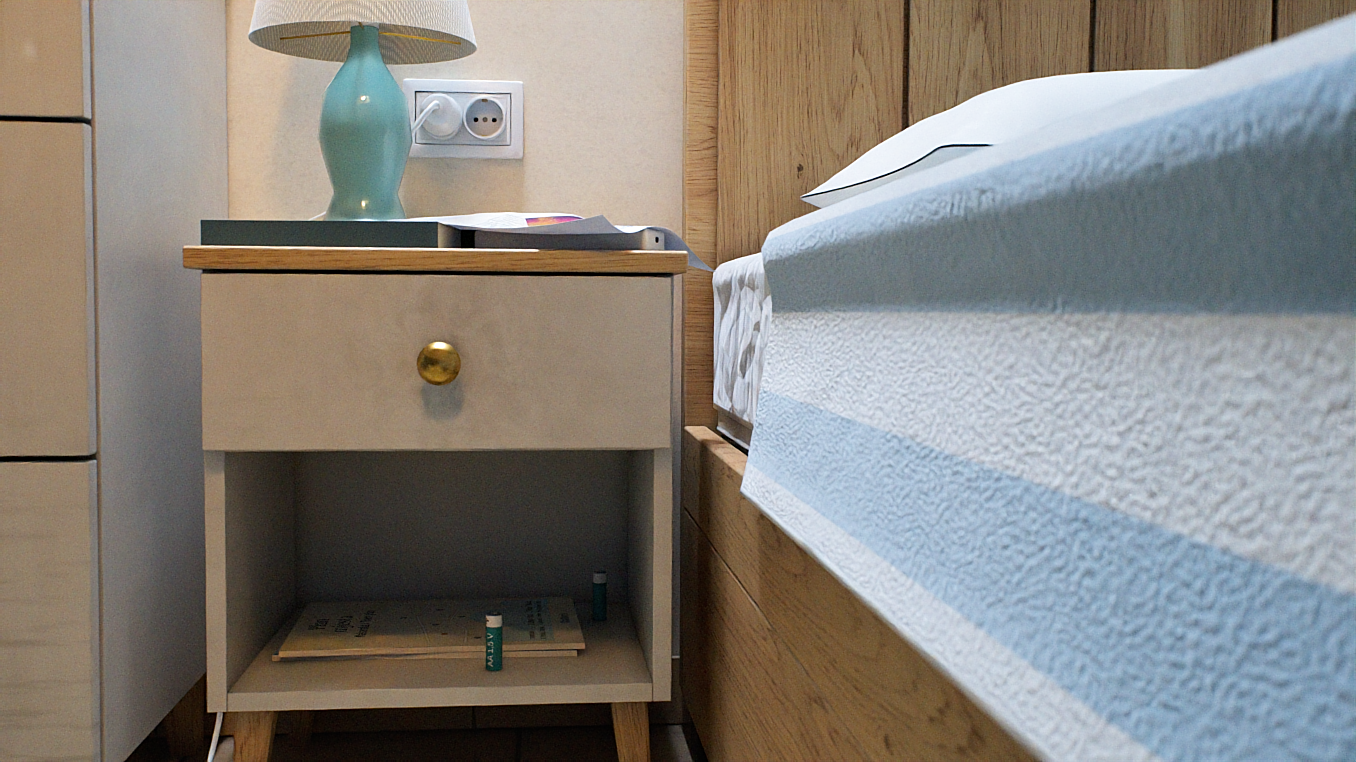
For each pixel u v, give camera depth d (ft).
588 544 4.726
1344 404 0.878
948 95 4.636
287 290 3.517
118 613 3.384
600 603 4.448
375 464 4.639
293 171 4.613
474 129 4.650
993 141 3.008
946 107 4.637
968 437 1.595
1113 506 1.187
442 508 4.669
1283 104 0.919
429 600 4.594
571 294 3.590
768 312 3.475
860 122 4.611
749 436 3.829
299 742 4.562
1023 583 1.360
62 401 3.170
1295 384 0.937
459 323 3.565
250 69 4.582
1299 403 0.929
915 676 1.793
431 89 4.610
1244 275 1.016
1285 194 0.939
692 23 4.573
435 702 3.670
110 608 3.321
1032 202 1.394
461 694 3.676
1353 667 0.829
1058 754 1.206
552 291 3.585
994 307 1.570
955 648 1.516
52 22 3.124
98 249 3.227
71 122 3.144
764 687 2.986
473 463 4.672
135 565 3.525
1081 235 1.297
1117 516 1.177
